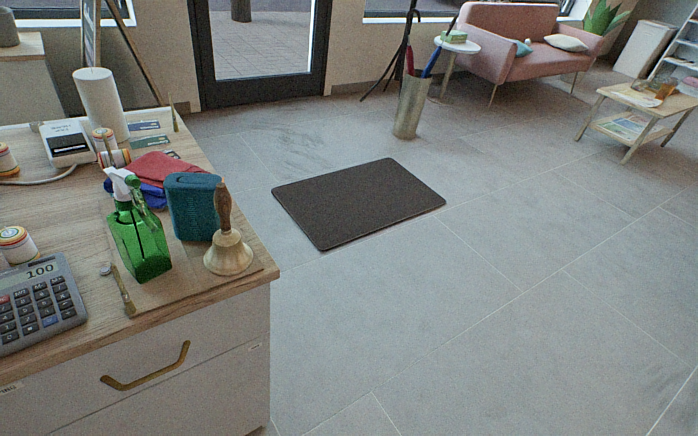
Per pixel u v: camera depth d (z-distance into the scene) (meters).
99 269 0.590
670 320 1.712
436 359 1.395
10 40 1.694
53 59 2.008
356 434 1.158
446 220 2.059
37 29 1.899
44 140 0.787
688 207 2.542
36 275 0.545
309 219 1.889
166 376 0.666
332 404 1.218
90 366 0.546
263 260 0.651
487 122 3.196
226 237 0.593
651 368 1.496
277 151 2.369
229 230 0.591
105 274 0.581
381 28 3.064
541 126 3.294
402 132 2.698
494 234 2.022
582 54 3.794
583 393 1.371
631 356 1.528
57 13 2.046
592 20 4.085
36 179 0.732
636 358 1.523
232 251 0.600
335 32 2.852
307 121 2.747
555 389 1.368
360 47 3.063
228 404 0.869
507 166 2.637
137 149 0.857
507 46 3.029
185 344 0.629
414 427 1.198
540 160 2.780
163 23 2.189
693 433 1.311
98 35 1.608
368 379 1.300
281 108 2.854
